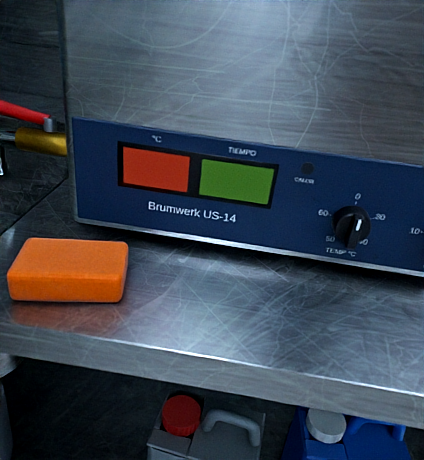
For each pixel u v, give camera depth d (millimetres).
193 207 416
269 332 353
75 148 402
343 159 374
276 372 321
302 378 320
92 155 403
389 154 371
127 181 410
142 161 398
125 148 394
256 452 731
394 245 408
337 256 421
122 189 416
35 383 1090
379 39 330
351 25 328
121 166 404
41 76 908
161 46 353
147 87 370
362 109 356
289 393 329
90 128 391
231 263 436
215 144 382
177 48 352
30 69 904
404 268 418
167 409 759
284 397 332
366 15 324
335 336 357
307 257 432
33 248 370
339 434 753
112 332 334
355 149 373
